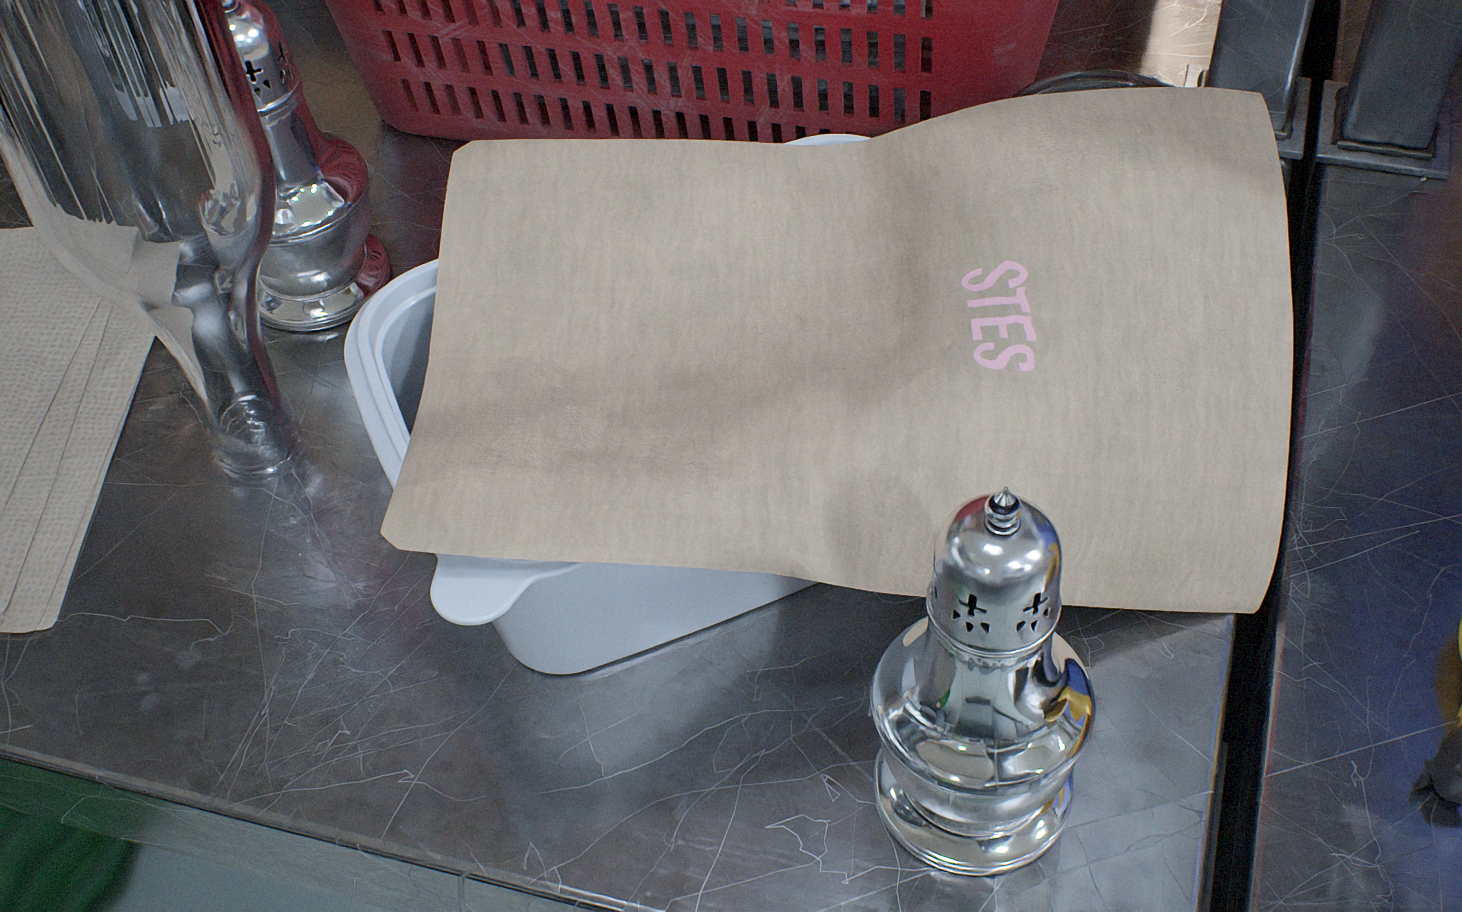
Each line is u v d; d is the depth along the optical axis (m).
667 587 0.458
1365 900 0.417
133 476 0.532
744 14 0.542
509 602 0.413
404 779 0.454
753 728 0.459
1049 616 0.369
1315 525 0.495
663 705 0.465
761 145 0.513
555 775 0.453
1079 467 0.447
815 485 0.428
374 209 0.613
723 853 0.435
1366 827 0.430
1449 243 0.572
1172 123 0.488
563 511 0.419
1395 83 0.579
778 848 0.435
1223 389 0.468
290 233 0.538
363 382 0.466
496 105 0.643
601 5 0.554
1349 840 0.428
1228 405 0.468
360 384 0.466
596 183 0.503
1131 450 0.455
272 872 0.474
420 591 0.496
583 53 0.576
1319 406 0.526
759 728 0.459
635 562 0.412
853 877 0.428
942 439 0.438
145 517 0.521
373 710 0.469
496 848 0.439
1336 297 0.557
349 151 0.558
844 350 0.469
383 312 0.483
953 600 0.364
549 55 0.619
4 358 0.564
